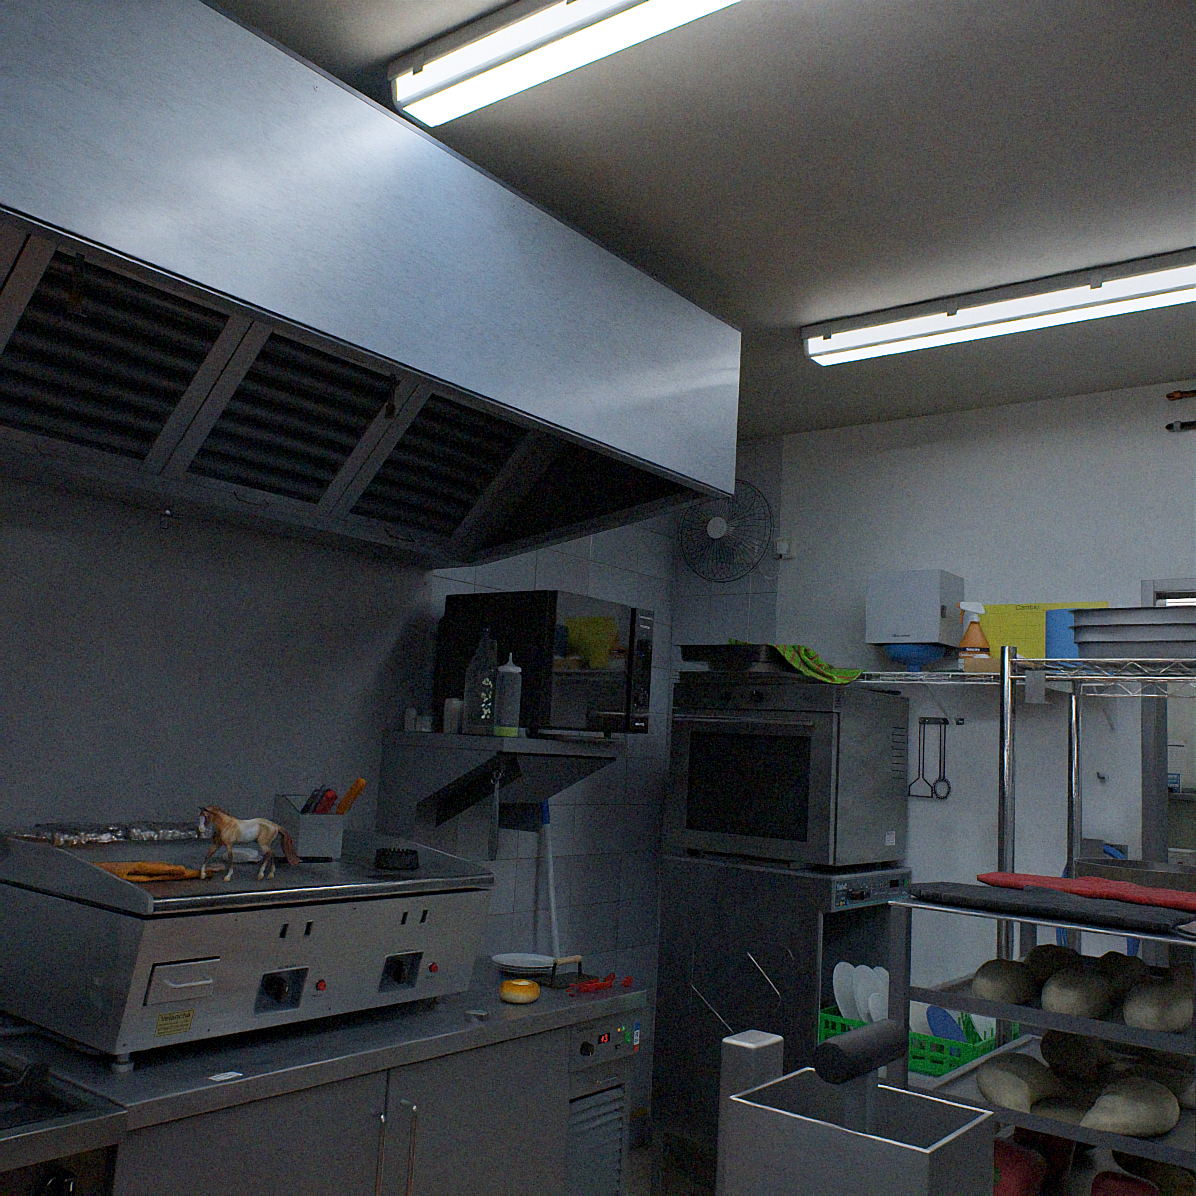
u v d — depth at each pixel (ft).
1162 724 11.732
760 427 14.396
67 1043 7.108
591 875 13.827
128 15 5.491
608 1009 9.586
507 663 10.567
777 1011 11.444
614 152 7.955
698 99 7.248
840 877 11.423
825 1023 11.314
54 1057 7.003
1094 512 12.177
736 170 8.102
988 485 12.930
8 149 5.020
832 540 14.047
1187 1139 4.079
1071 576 12.234
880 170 7.984
